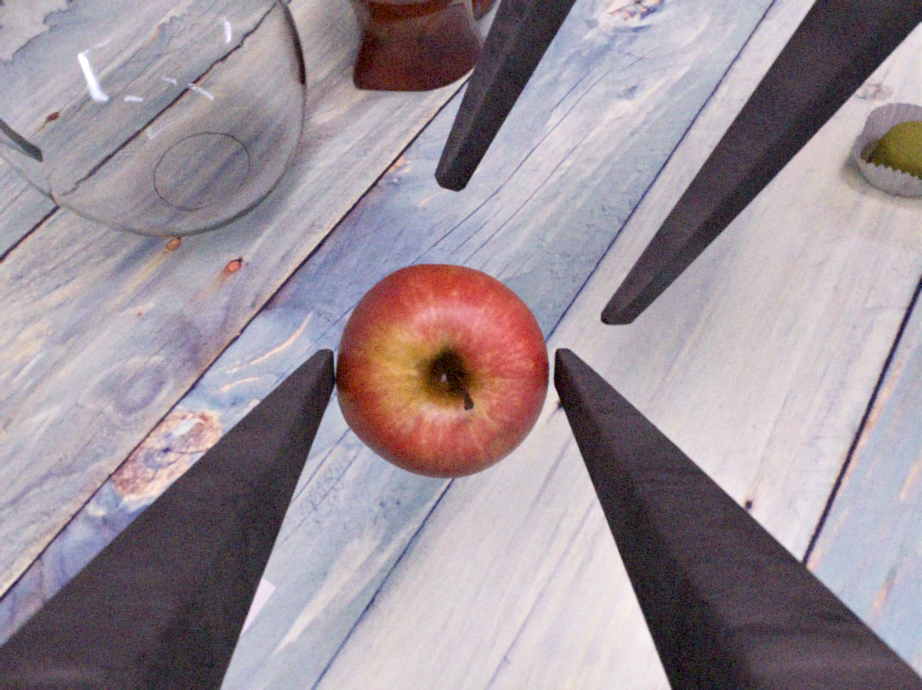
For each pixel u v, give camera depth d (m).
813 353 0.398
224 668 0.090
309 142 0.499
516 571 0.350
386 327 0.168
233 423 0.398
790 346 0.401
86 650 0.068
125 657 0.068
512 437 0.176
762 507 0.358
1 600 0.358
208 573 0.085
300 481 0.379
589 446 0.139
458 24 0.489
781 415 0.382
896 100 0.487
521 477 0.373
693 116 0.490
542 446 0.381
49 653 0.068
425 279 0.174
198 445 0.393
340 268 0.445
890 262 0.424
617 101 0.501
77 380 0.417
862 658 0.068
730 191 0.138
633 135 0.485
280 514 0.121
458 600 0.345
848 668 0.066
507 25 0.170
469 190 0.470
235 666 0.337
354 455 0.385
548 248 0.443
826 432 0.375
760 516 0.356
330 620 0.344
